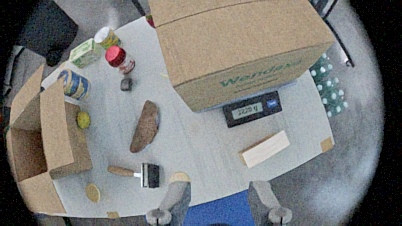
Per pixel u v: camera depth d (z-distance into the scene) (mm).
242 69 295
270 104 494
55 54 1681
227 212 614
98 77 631
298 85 520
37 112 479
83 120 547
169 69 285
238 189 493
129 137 568
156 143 552
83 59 613
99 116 599
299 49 270
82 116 548
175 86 288
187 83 287
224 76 305
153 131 545
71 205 554
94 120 599
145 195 526
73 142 509
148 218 67
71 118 541
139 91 591
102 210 534
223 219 610
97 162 569
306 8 274
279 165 487
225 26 287
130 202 528
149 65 604
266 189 89
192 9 303
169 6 313
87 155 563
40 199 341
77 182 568
